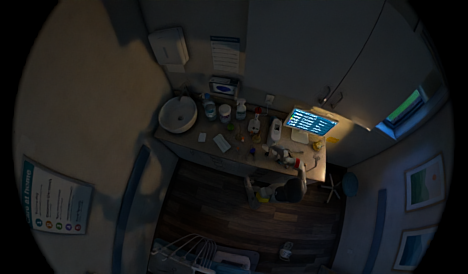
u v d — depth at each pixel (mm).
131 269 785
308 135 1208
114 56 521
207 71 1020
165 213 1656
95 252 393
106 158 676
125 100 765
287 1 245
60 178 264
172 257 680
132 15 466
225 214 1693
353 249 921
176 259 675
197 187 1852
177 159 1894
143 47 732
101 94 534
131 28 530
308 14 258
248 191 1049
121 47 540
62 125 284
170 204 1722
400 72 187
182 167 1977
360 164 1503
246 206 1744
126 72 682
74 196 358
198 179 1904
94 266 299
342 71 383
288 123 1088
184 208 1710
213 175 1934
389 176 834
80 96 377
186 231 1561
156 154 1347
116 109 701
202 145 1158
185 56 851
